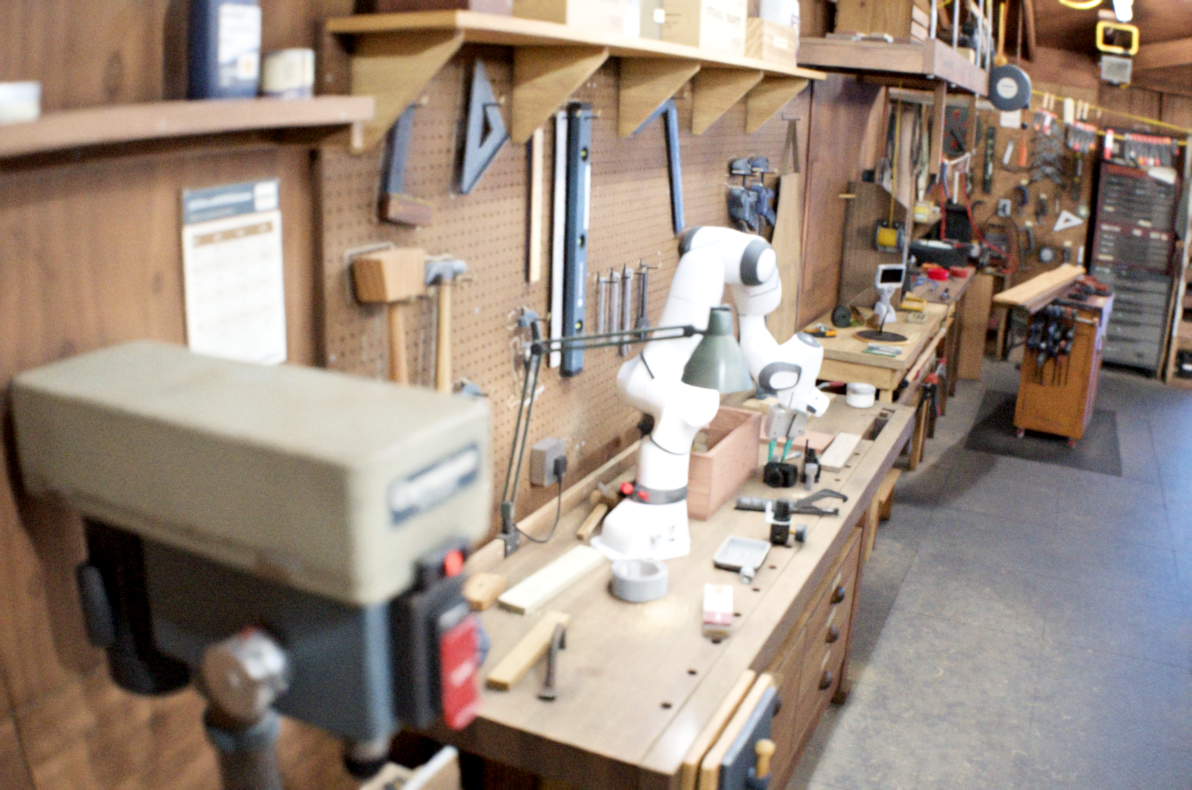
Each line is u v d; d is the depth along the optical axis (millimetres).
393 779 1319
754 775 1663
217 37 1149
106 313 1218
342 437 902
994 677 3447
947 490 5178
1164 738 3039
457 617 987
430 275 1768
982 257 7784
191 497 948
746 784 1664
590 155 2314
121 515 1011
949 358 6305
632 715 1657
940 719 3204
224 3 1143
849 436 3009
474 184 1842
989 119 7612
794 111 3766
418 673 965
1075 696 3314
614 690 1727
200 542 963
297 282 1547
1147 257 7509
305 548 896
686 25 2272
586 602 2025
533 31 1542
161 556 1056
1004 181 7699
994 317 7877
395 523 896
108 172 1175
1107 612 3905
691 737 1602
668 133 2703
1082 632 3749
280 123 1201
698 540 2324
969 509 4938
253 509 913
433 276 1779
